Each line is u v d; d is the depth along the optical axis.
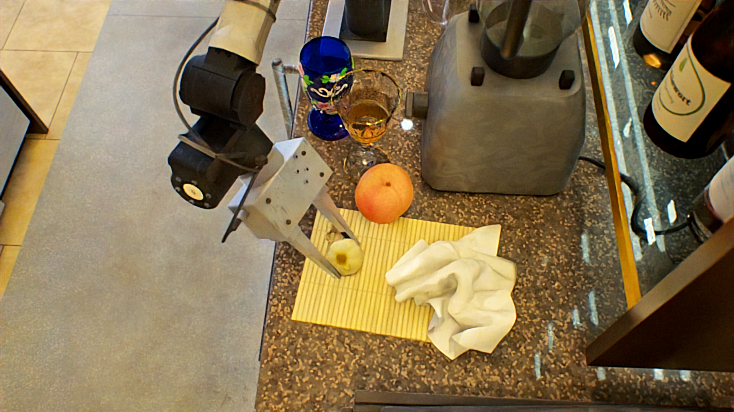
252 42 0.611
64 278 1.801
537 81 0.715
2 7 2.370
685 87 0.574
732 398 0.725
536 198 0.865
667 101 0.605
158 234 1.869
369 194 0.793
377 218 0.804
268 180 0.696
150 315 1.741
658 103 0.622
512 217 0.851
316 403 0.730
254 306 1.751
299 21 2.308
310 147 0.734
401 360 0.754
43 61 2.227
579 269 0.811
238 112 0.603
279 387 0.740
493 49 0.697
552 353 0.756
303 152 0.724
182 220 1.892
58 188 1.956
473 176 0.819
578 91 0.708
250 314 1.740
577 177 0.882
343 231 0.801
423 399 0.629
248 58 0.610
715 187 0.550
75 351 1.692
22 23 2.325
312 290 0.797
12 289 1.785
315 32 1.029
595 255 0.820
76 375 1.659
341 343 0.766
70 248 1.849
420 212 0.856
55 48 2.258
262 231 0.719
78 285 1.789
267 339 0.769
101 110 2.110
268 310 0.789
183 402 1.621
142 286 1.786
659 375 0.740
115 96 2.140
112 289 1.782
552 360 0.751
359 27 0.989
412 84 0.971
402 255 0.820
